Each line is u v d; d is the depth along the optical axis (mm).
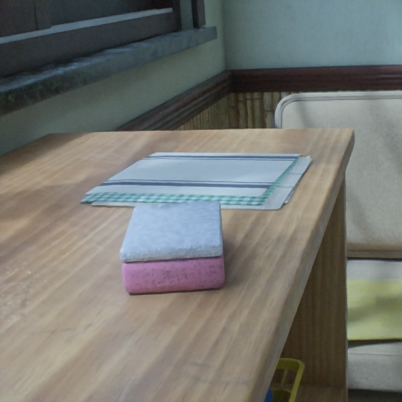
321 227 582
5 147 953
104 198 658
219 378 351
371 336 1400
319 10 1946
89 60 1124
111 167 785
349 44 1950
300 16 1963
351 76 1954
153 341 393
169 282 450
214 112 1928
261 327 400
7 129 957
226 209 611
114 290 464
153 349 384
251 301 433
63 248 547
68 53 1179
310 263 523
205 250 444
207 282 450
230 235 549
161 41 1397
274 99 2044
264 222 572
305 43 1981
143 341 394
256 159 753
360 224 1750
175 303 438
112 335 403
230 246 526
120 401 337
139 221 497
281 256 500
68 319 427
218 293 448
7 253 545
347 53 1959
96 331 409
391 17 1901
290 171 705
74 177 755
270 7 1978
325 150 790
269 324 403
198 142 875
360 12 1919
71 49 1189
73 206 653
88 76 1078
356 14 1923
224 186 664
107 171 769
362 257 1828
